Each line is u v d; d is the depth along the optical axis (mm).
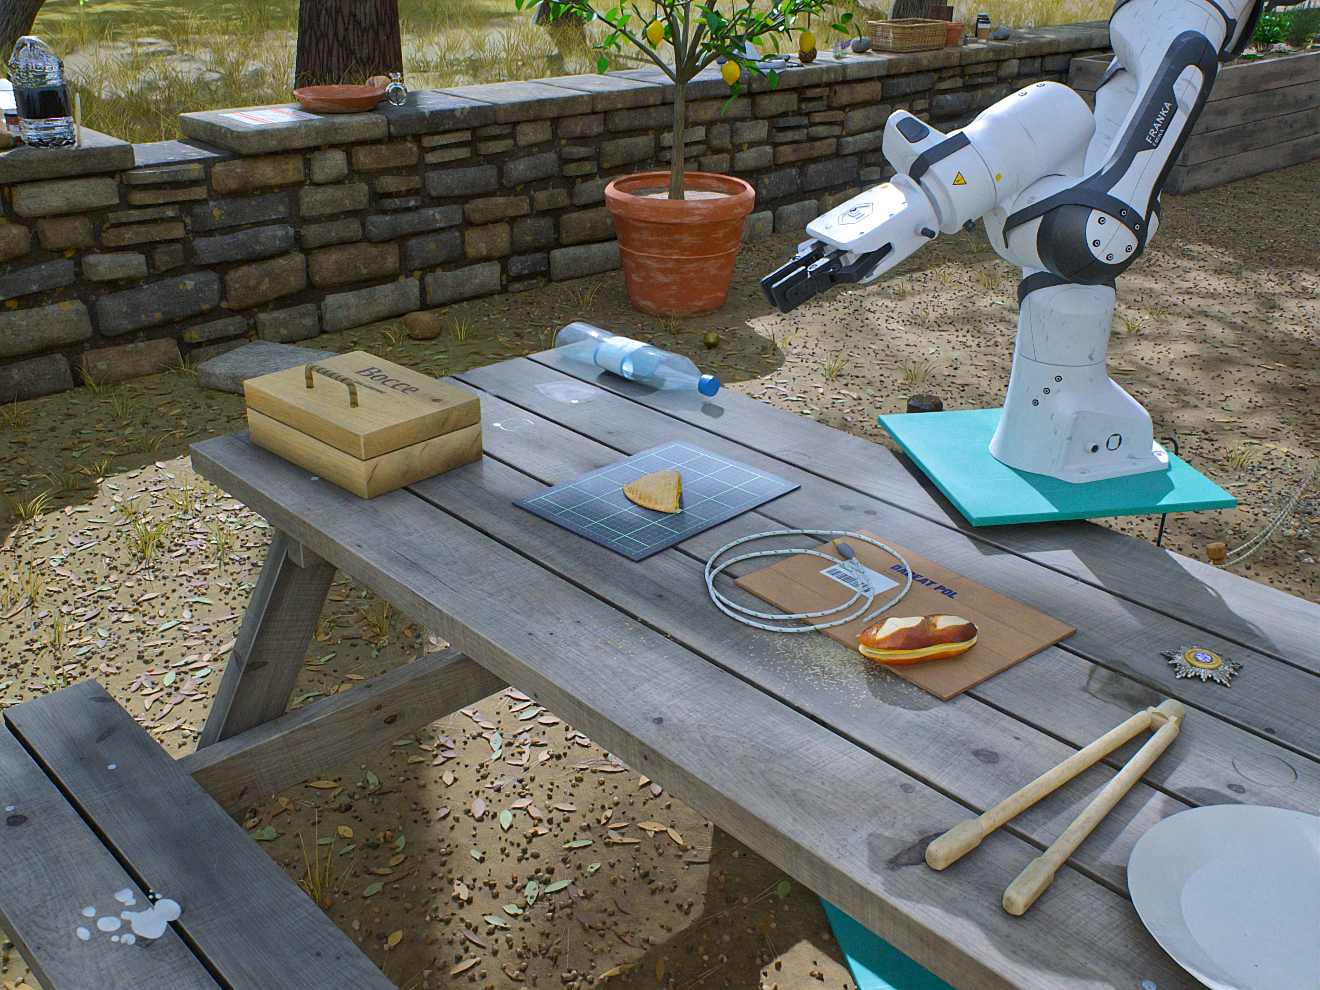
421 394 1741
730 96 5633
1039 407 1658
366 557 1511
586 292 4962
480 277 5015
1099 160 1505
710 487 1691
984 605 1417
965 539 1572
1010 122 1301
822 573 1478
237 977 1331
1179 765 1171
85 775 1627
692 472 1734
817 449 1820
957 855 1042
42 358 4022
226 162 4214
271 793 1799
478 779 2343
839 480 1726
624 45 12631
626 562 1508
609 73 5597
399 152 4602
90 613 2855
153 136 7719
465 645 1390
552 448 1811
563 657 1320
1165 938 953
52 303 3996
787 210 6070
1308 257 5771
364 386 1766
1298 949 966
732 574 1490
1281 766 1173
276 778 1797
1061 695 1270
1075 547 1557
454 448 1731
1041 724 1226
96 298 4080
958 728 1217
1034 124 1299
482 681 2004
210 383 4107
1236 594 1458
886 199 1307
